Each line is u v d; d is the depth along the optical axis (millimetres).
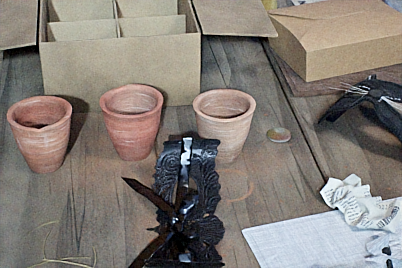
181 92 1087
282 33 1178
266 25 1083
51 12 1206
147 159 995
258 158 998
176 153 944
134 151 975
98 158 996
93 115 1079
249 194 936
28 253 852
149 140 972
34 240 869
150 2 1221
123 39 1030
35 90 1132
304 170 977
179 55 1055
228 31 1053
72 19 1218
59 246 861
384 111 978
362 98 984
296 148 1016
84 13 1215
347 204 901
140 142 965
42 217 901
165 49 1047
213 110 1000
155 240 853
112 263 839
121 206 918
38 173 970
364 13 1187
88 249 857
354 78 1155
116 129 953
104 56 1040
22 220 897
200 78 1163
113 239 871
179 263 769
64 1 1200
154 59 1053
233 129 944
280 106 1100
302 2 1381
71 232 880
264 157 1000
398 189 947
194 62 1064
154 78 1069
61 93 1061
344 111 1083
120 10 1221
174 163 943
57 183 953
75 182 955
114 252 853
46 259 841
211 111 999
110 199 928
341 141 1030
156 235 877
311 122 1067
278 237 872
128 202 924
